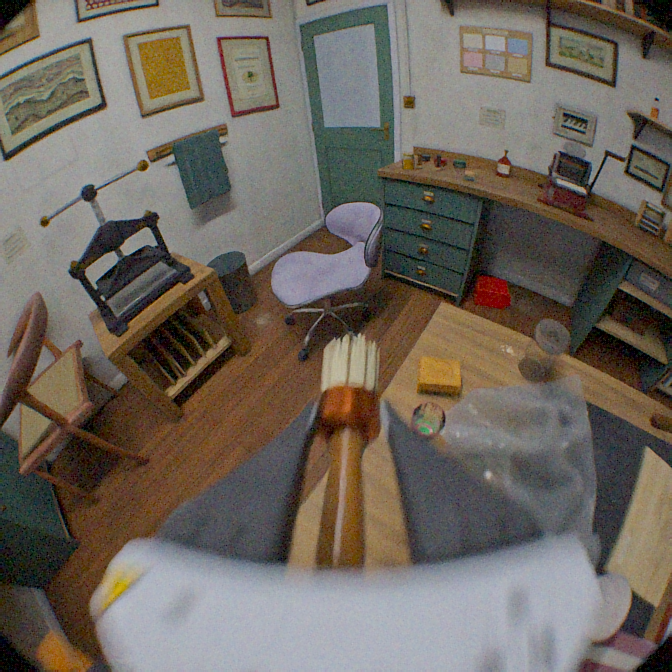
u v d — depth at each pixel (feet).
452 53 3.448
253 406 4.661
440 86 4.165
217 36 3.298
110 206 3.703
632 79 1.501
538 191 3.902
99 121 2.714
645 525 0.594
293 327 5.907
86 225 3.453
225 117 4.687
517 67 2.918
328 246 8.145
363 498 0.356
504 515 0.194
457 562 0.166
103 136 2.933
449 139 4.969
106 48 1.916
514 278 6.184
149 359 5.022
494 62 3.110
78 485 3.480
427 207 4.763
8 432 2.778
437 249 5.253
